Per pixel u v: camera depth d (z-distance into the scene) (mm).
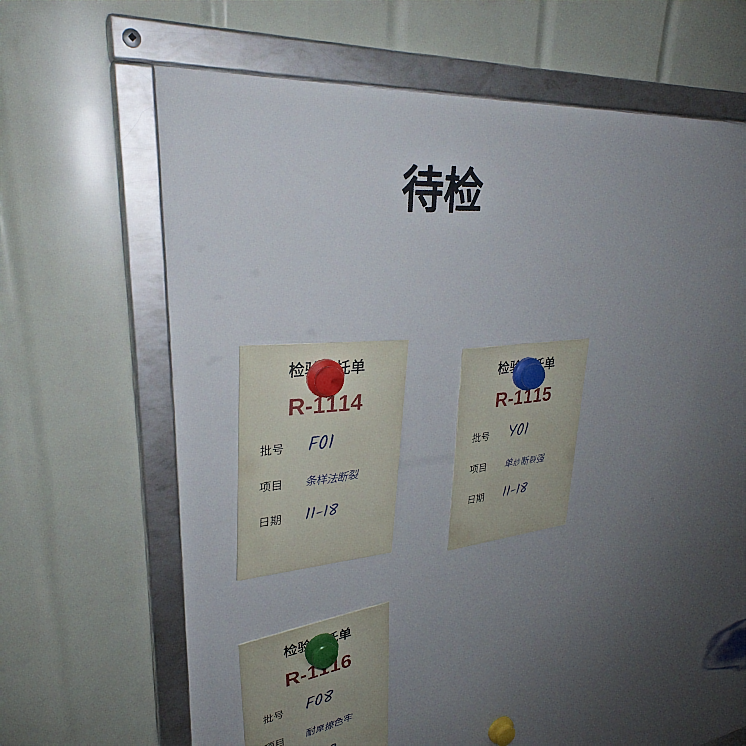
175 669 368
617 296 436
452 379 399
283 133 318
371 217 349
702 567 559
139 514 352
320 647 400
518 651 491
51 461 326
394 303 368
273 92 311
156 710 383
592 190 404
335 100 324
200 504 352
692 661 591
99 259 310
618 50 399
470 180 367
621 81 385
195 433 340
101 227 307
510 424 426
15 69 277
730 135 439
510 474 438
